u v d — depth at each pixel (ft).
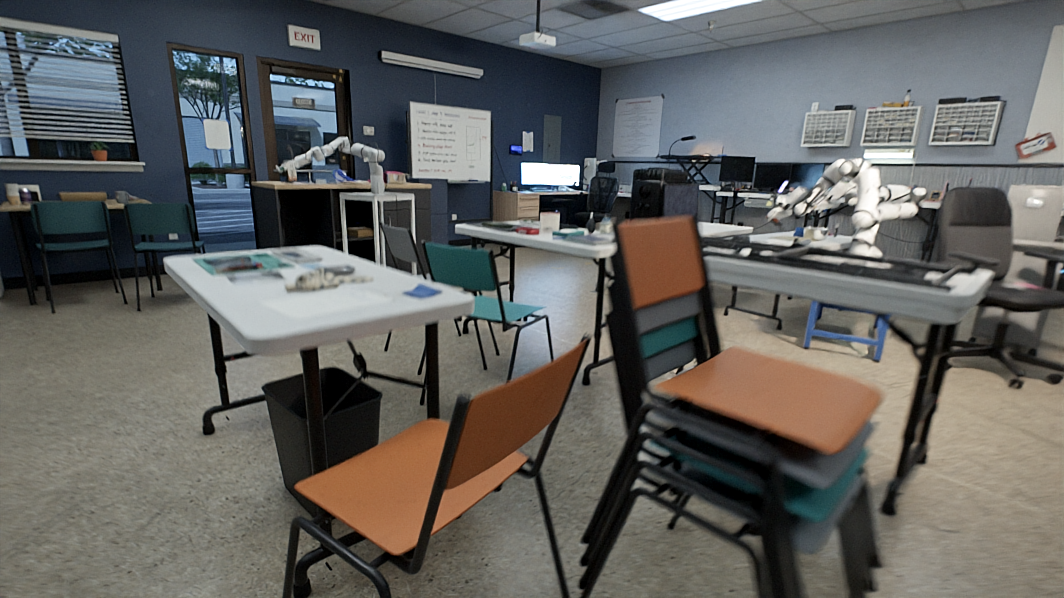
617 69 27.224
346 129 19.601
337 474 3.595
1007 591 4.632
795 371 3.886
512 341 10.984
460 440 2.474
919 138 18.265
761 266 6.089
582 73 27.113
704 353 4.525
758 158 22.519
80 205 12.093
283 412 5.197
